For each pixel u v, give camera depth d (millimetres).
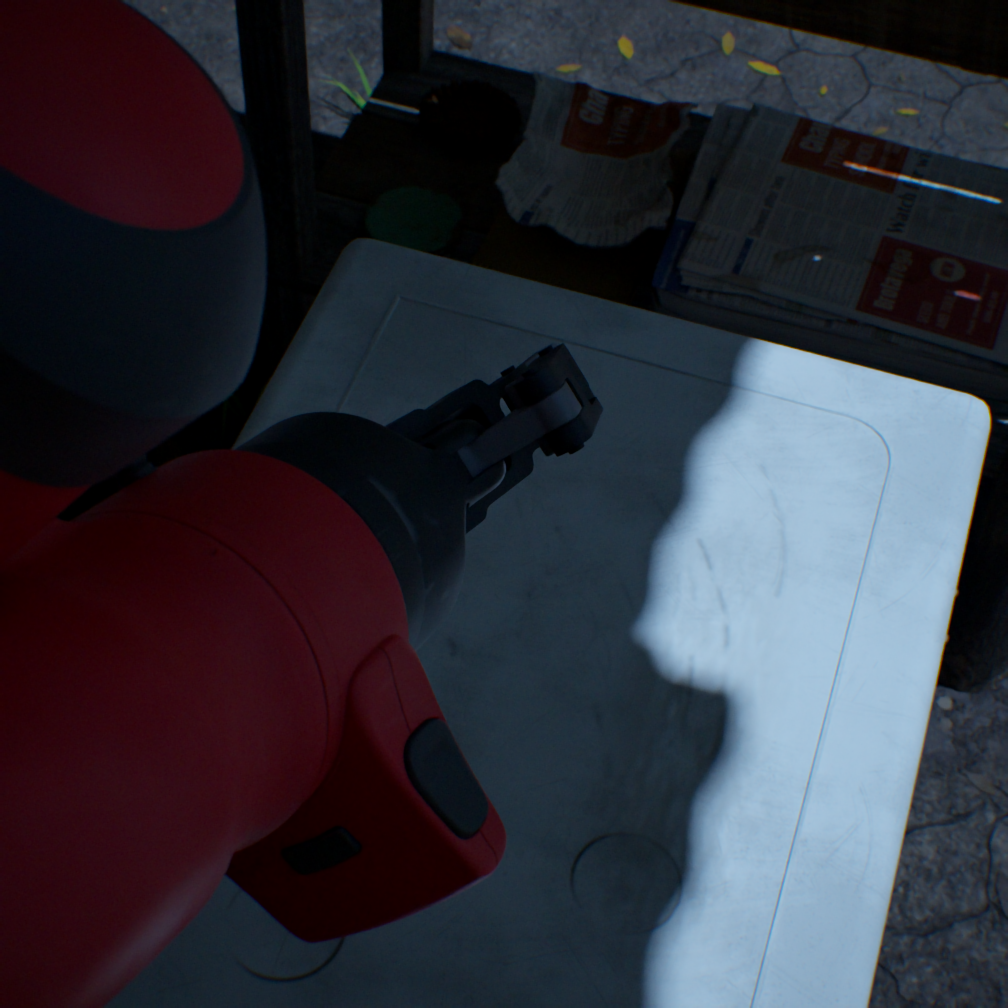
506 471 543
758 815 850
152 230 298
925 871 1604
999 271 1696
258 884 456
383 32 1922
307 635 402
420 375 1013
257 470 434
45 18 302
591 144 1838
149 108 306
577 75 2271
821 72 2297
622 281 1760
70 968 325
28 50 295
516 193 1737
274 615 396
